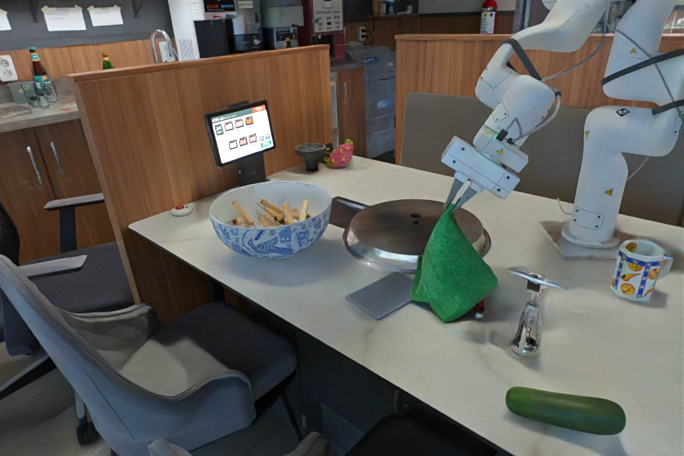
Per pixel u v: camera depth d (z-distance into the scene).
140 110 1.266
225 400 1.020
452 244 0.854
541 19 4.304
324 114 1.800
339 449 1.315
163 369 1.155
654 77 0.895
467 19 4.444
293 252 1.053
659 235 1.126
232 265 1.083
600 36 1.549
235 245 1.025
